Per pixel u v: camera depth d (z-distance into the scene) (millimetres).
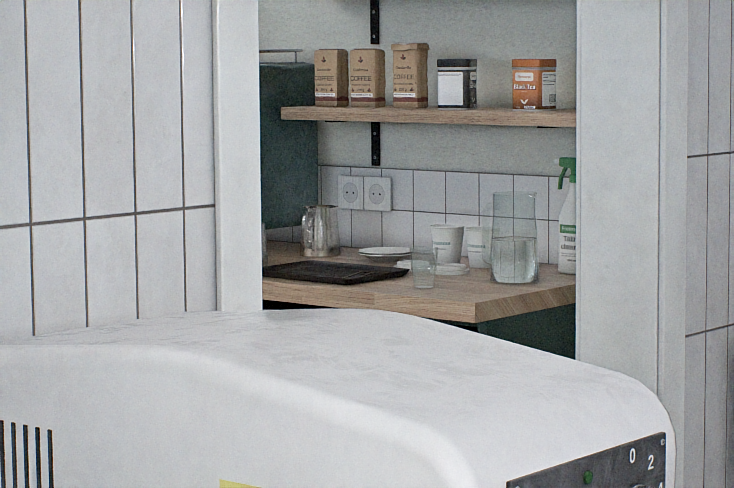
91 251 2073
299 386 1563
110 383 1692
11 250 1984
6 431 1796
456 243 4273
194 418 1625
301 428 1544
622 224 3056
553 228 4274
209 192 2211
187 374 1628
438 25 4444
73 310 2057
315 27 4695
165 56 2142
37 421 1764
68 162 2038
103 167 2079
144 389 1664
